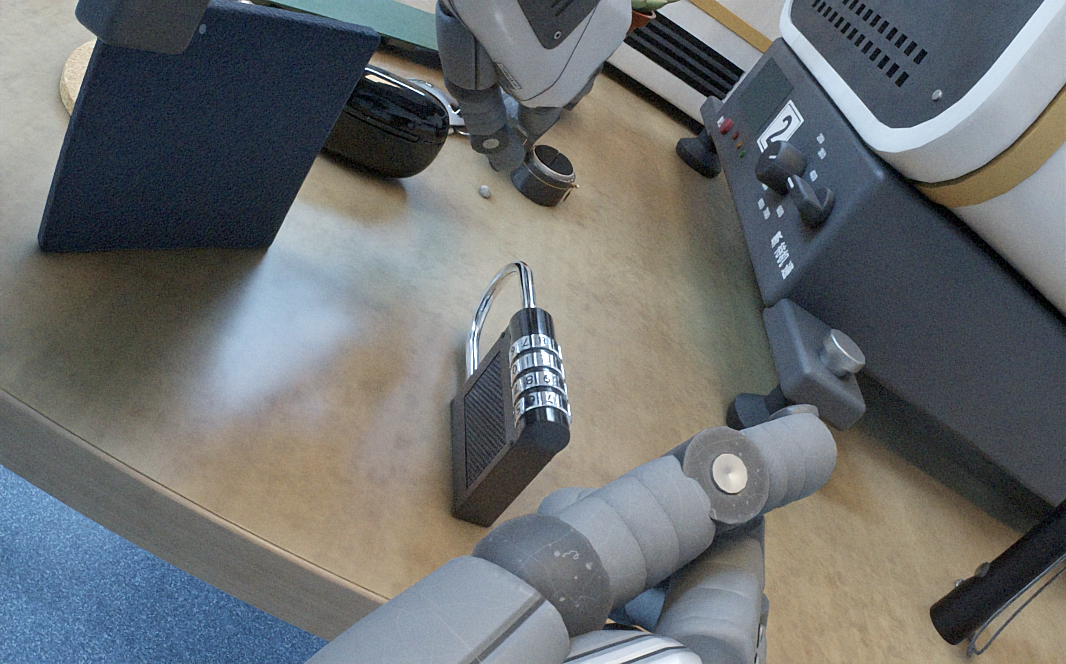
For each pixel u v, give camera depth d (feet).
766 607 0.446
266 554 0.668
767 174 1.398
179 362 0.746
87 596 2.891
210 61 0.694
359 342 0.921
